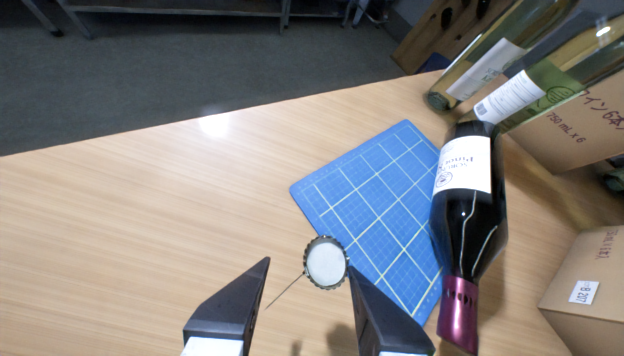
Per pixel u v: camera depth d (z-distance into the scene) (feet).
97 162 0.626
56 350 0.428
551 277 0.916
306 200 0.750
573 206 1.252
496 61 0.985
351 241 0.721
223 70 4.887
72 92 3.564
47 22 3.827
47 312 0.450
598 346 0.687
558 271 0.938
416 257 0.762
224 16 6.013
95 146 0.647
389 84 1.353
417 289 0.702
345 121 1.045
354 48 7.314
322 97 1.089
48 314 0.449
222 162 0.743
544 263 0.946
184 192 0.654
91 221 0.551
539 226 1.067
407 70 7.467
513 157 1.338
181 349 0.480
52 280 0.476
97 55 4.089
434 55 3.544
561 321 0.757
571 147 1.245
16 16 4.006
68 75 3.701
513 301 0.799
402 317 0.312
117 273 0.514
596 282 0.787
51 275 0.480
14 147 2.920
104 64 4.031
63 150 0.616
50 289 0.468
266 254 0.632
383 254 0.731
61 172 0.587
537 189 1.232
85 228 0.540
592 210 1.290
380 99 1.235
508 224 1.008
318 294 0.618
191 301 0.527
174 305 0.514
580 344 0.728
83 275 0.495
